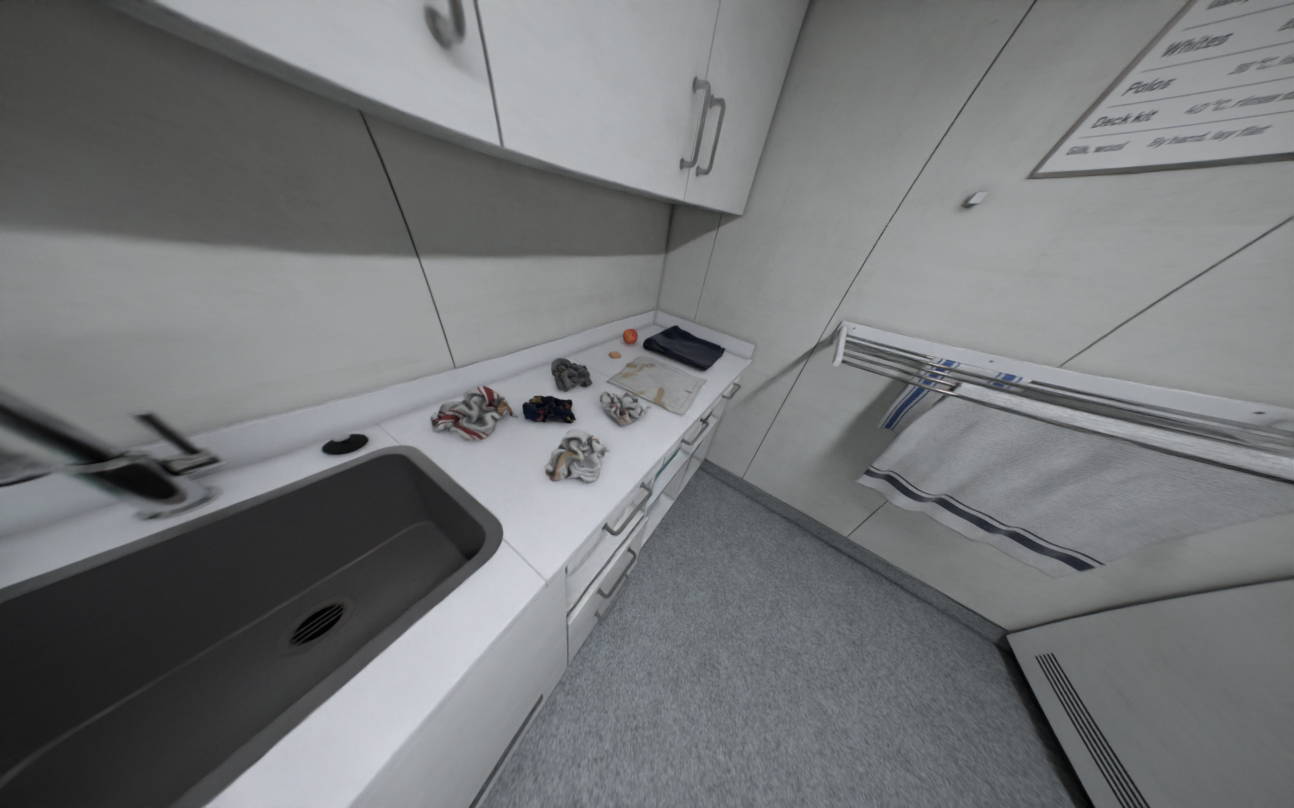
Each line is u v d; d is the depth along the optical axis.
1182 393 0.879
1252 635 0.958
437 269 0.679
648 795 0.901
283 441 0.602
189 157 0.445
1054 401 0.791
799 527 1.706
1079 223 0.843
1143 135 0.775
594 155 0.508
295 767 0.337
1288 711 0.893
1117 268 0.848
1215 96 0.739
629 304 1.371
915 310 1.044
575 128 0.464
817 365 1.280
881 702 1.160
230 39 0.263
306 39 0.272
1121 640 1.108
